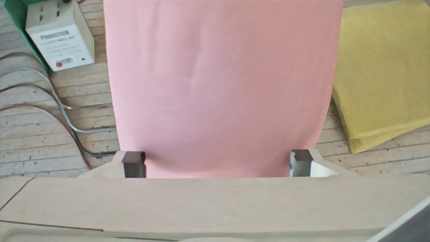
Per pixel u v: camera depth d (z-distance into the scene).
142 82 0.144
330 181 0.149
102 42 0.382
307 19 0.147
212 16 0.113
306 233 0.121
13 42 0.390
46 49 0.337
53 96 0.350
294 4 0.132
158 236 0.122
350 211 0.129
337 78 0.336
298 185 0.146
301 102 0.178
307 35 0.153
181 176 0.206
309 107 0.188
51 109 0.345
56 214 0.129
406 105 0.319
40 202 0.136
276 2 0.123
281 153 0.196
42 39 0.325
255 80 0.142
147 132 0.178
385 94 0.326
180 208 0.133
